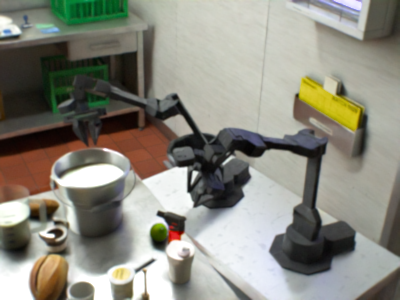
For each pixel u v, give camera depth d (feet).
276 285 5.537
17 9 12.371
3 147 12.329
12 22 11.643
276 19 8.224
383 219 7.170
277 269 5.740
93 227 5.259
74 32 11.205
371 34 6.215
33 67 13.292
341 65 7.218
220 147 4.554
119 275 4.555
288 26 8.010
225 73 9.897
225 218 6.468
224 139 4.470
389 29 6.324
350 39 6.969
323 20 6.676
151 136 12.981
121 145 12.570
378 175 7.070
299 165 8.537
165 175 7.230
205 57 10.419
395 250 7.392
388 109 6.670
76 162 5.517
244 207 6.669
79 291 4.560
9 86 13.213
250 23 8.849
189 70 11.131
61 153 12.182
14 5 12.299
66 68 13.034
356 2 6.306
